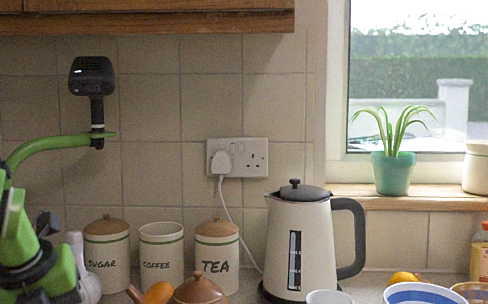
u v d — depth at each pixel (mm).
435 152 1269
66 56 1135
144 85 1132
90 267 1032
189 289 754
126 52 1124
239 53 1106
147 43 1118
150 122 1143
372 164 1162
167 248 1013
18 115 1162
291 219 925
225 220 1054
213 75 1117
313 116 1115
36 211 1193
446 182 1257
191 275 1131
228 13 813
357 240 974
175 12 819
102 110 1013
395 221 1136
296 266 924
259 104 1120
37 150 940
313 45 1093
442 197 1128
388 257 1149
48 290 554
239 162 1109
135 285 1079
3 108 1162
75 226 1192
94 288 953
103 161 1164
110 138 1155
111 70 948
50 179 1179
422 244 1139
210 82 1120
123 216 1180
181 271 1048
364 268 1156
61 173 1175
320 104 1118
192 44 1111
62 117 1156
